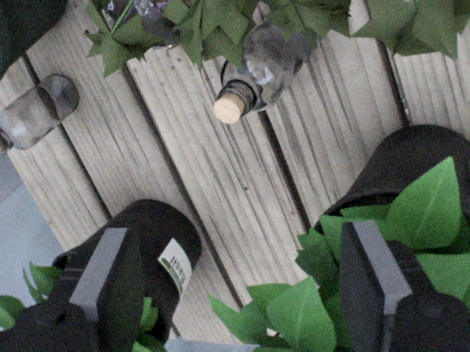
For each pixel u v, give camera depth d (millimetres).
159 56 456
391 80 389
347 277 126
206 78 447
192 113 470
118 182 551
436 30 173
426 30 176
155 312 444
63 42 493
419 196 268
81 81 506
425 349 78
